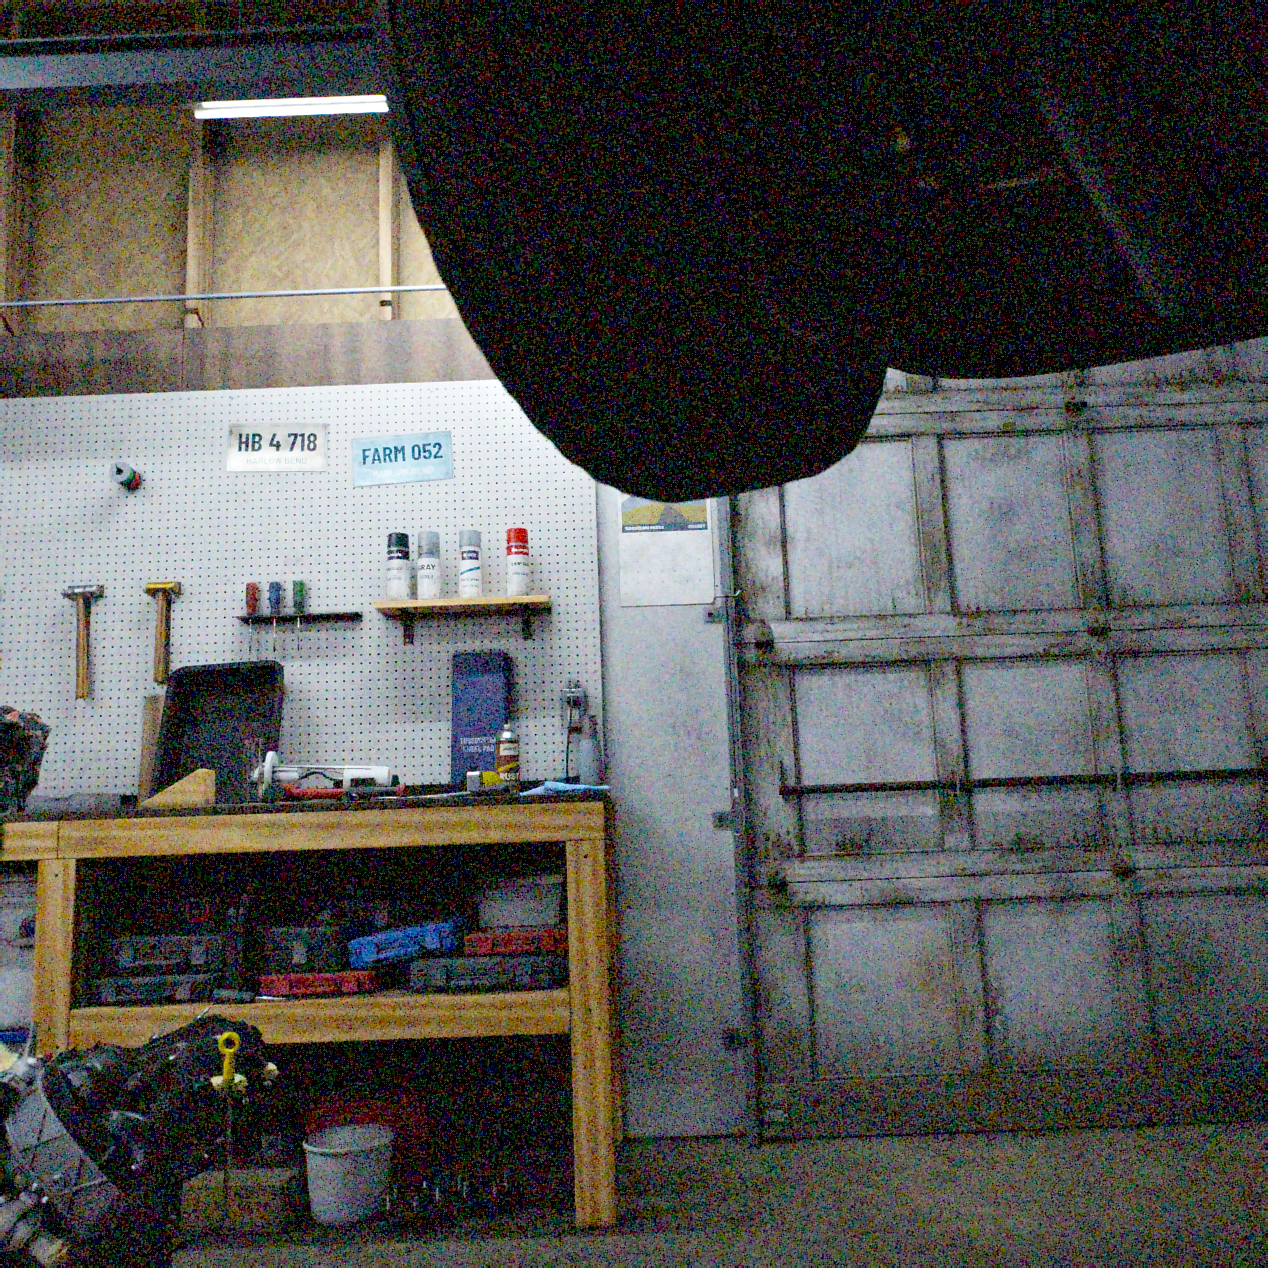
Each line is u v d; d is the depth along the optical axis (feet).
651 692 10.727
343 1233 8.049
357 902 9.531
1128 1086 9.985
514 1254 7.546
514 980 8.445
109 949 8.637
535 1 2.463
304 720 10.623
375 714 10.627
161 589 10.694
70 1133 5.214
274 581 10.716
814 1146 9.722
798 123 3.934
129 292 11.874
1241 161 4.851
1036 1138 9.706
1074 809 10.430
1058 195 5.635
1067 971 10.192
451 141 2.638
